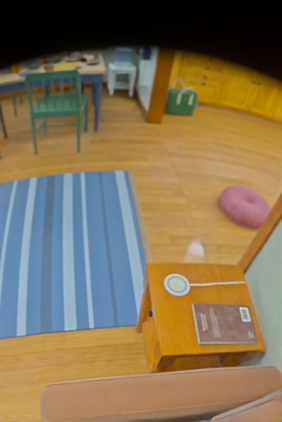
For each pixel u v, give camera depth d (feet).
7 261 5.551
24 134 6.818
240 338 3.477
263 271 3.612
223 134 7.542
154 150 6.838
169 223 6.093
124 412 3.114
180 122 7.508
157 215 6.127
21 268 5.530
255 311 4.021
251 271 3.921
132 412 3.119
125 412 3.116
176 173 6.605
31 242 5.694
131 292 5.565
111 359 5.258
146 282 3.826
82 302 5.443
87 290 5.507
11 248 5.632
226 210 6.164
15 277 5.475
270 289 3.536
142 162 6.628
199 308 3.520
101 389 3.103
